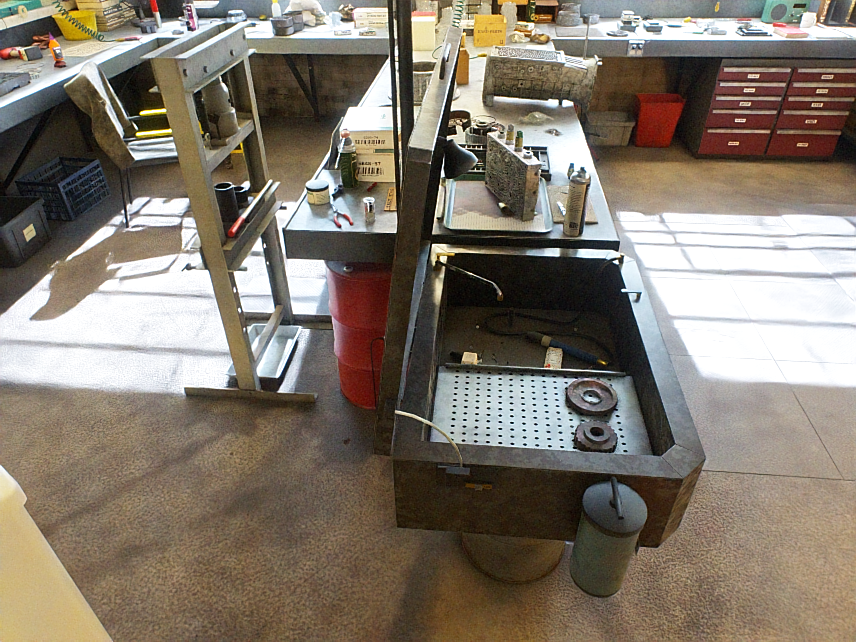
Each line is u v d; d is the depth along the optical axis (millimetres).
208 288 3438
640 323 1590
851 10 4659
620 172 4720
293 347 2984
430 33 4139
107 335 3089
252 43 4704
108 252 3800
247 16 5387
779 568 1987
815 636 1807
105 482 2320
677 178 4607
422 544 2080
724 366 2817
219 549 2076
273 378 2757
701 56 4436
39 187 4250
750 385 2708
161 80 1879
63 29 4620
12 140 4432
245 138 2575
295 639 1823
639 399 1523
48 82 3657
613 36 4467
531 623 1852
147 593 1950
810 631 1819
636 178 4619
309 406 2642
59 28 4827
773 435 2462
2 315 3250
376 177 2333
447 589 1945
